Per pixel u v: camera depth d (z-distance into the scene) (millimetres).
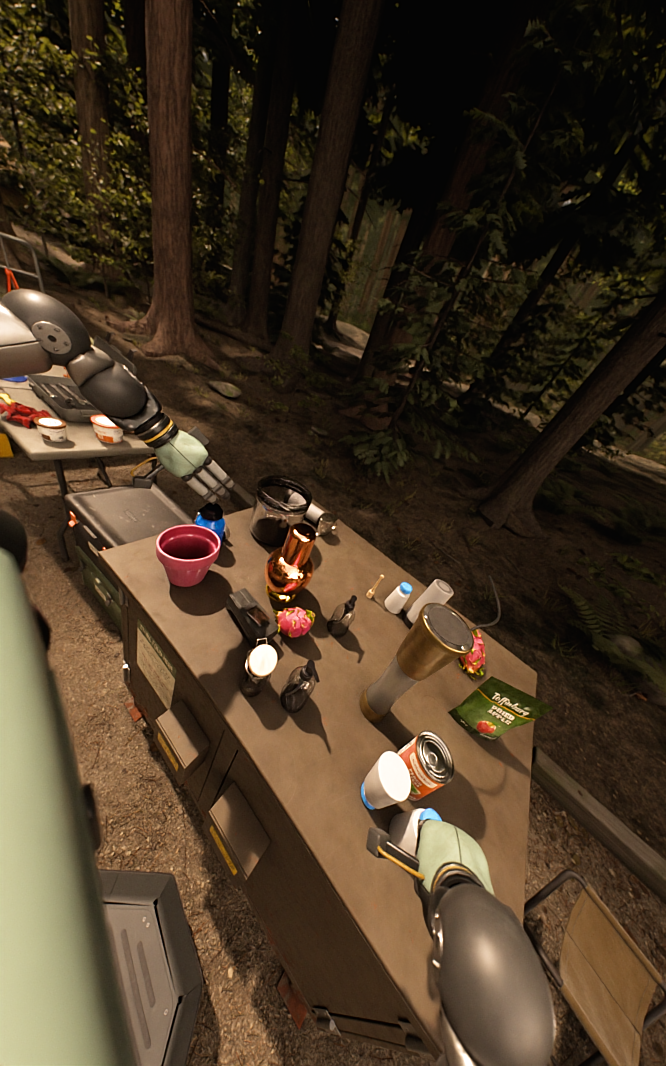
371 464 3459
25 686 89
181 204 4420
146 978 795
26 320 367
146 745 1280
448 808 633
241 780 747
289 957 852
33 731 83
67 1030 57
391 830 566
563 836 1589
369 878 523
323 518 1139
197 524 862
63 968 62
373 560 1173
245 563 929
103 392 434
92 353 416
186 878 1079
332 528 1239
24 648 97
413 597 1083
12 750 77
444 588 888
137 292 7149
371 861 537
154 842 1110
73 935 66
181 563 710
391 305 2835
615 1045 896
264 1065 910
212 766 851
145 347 4786
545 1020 220
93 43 5270
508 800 688
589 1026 884
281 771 578
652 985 1007
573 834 1613
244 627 719
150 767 1238
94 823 133
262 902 879
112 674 1422
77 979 63
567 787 1661
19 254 5986
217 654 693
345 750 638
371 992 606
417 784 588
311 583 958
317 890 638
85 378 423
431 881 337
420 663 548
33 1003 57
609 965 1019
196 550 844
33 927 62
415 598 1082
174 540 796
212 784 892
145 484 525
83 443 1441
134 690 1177
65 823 77
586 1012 916
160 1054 739
